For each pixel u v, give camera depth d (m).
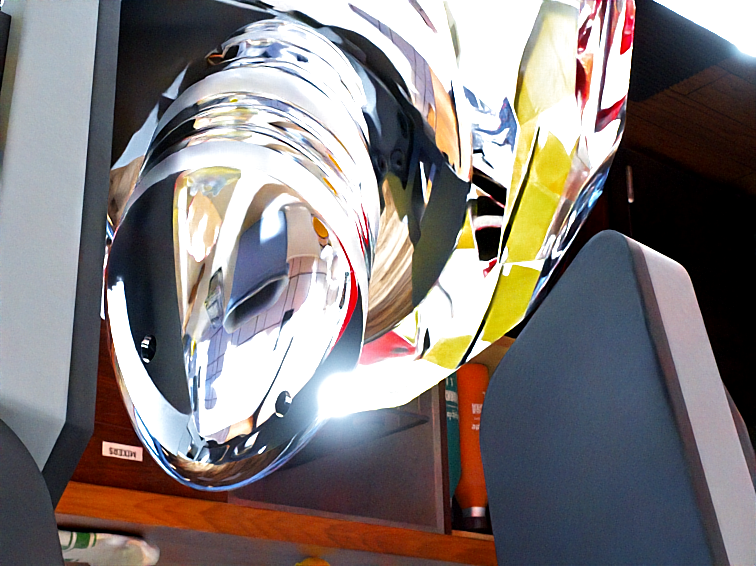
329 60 0.094
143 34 0.097
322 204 0.085
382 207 0.099
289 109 0.090
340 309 0.084
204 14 0.095
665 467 0.096
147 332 0.081
